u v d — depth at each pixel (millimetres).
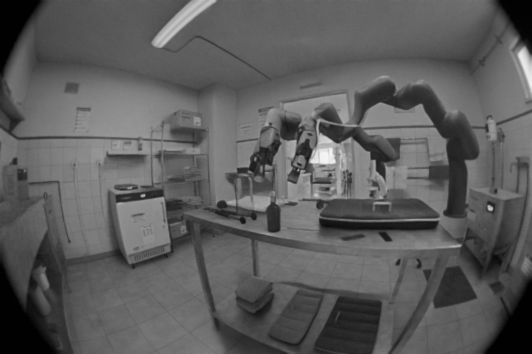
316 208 853
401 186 1646
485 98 858
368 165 2002
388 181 1733
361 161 2048
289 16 1254
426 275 1024
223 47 1722
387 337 473
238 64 2156
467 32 545
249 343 738
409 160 1715
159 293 1118
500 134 625
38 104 592
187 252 2013
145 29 1082
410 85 440
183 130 2484
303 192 4543
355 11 1058
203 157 2789
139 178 1998
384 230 477
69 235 1017
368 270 1439
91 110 1341
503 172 623
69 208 1084
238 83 2773
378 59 1800
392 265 1404
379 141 848
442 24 711
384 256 363
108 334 430
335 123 590
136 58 1498
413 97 447
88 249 1209
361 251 398
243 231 602
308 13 1194
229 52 1842
